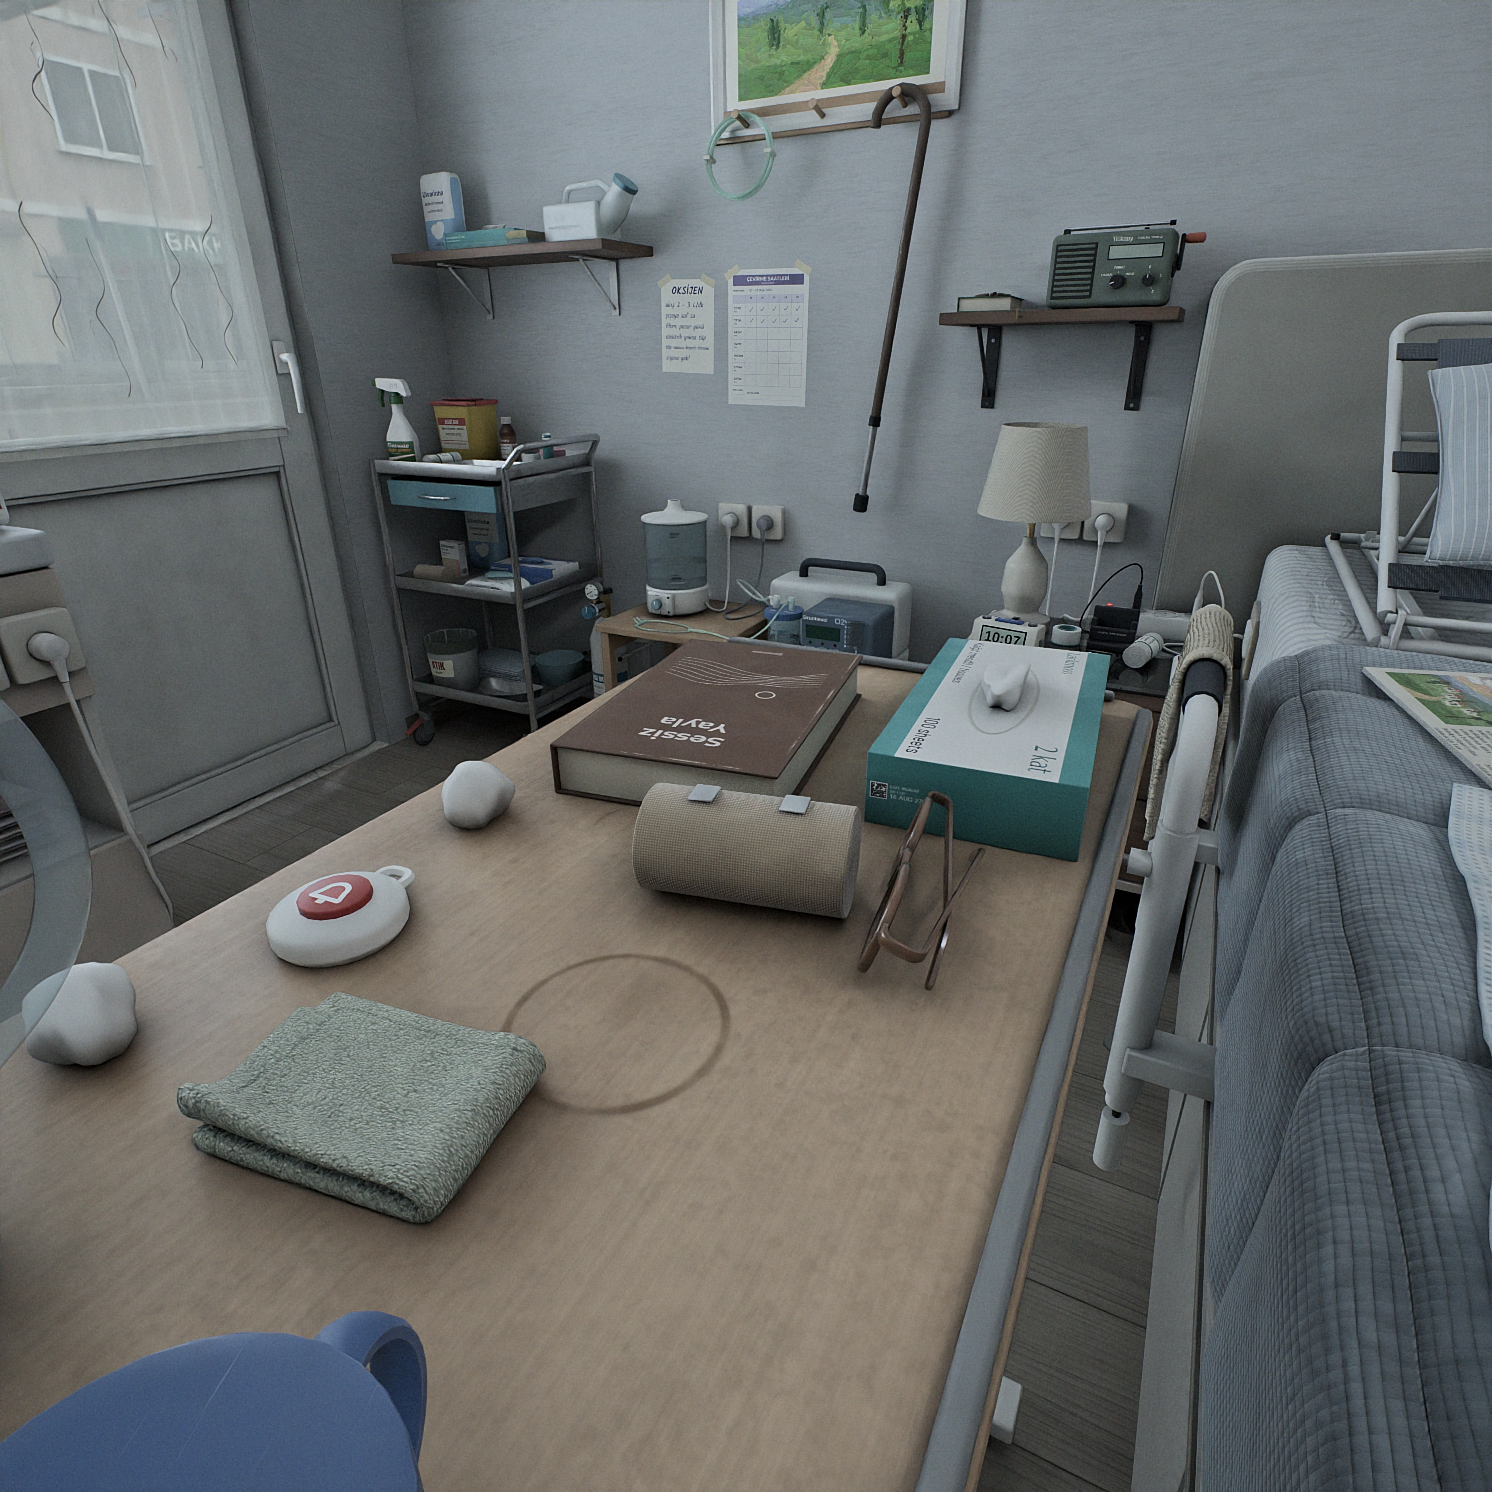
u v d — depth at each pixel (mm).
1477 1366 288
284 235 2085
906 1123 303
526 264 2314
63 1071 329
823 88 1842
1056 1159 1258
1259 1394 369
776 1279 253
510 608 2796
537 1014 355
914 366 1970
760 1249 261
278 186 2040
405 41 2245
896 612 2022
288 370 2150
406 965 384
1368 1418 292
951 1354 233
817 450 2144
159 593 2008
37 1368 232
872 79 1795
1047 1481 901
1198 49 1556
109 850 1278
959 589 2109
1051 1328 1041
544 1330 240
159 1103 314
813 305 2022
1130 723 623
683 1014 354
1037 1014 352
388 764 2490
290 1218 272
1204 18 1538
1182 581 1706
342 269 2202
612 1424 219
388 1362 186
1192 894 1556
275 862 2014
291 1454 134
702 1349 235
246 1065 308
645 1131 301
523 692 2486
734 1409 222
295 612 2322
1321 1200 371
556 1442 215
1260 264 1479
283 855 2042
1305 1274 353
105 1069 330
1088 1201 1196
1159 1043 799
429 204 2270
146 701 2025
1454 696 800
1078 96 1659
